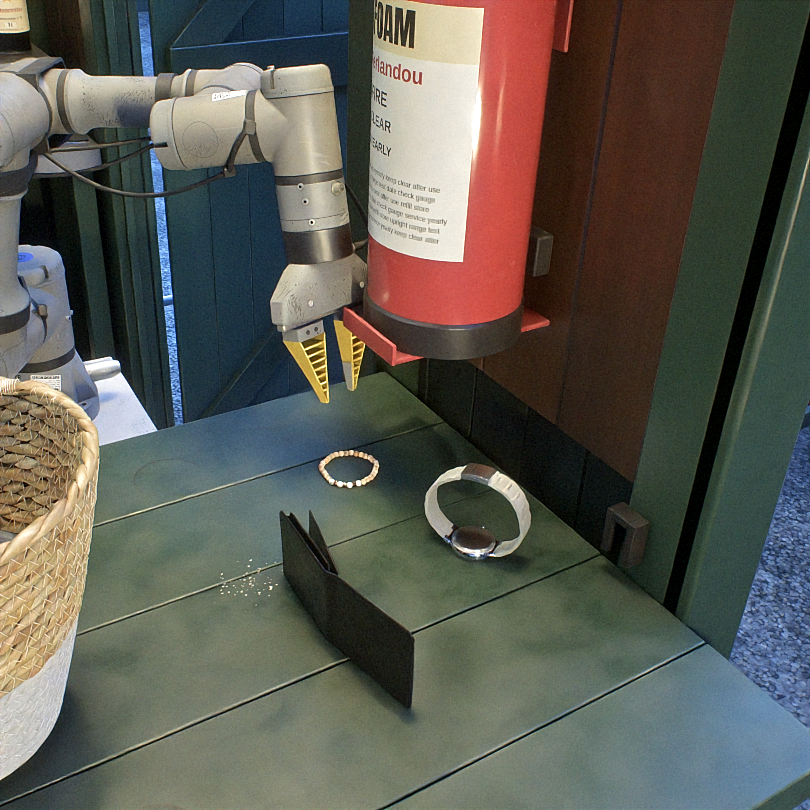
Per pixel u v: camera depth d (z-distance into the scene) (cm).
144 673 73.6
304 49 201.6
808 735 71.6
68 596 59.6
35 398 66.1
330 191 86.0
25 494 69.2
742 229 66.6
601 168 83.1
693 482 76.5
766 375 70.2
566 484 100.4
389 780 66.5
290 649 76.4
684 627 80.8
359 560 86.0
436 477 97.5
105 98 94.9
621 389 87.7
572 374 93.2
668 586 82.0
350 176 109.7
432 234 80.4
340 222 87.3
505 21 72.1
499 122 76.1
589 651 77.9
